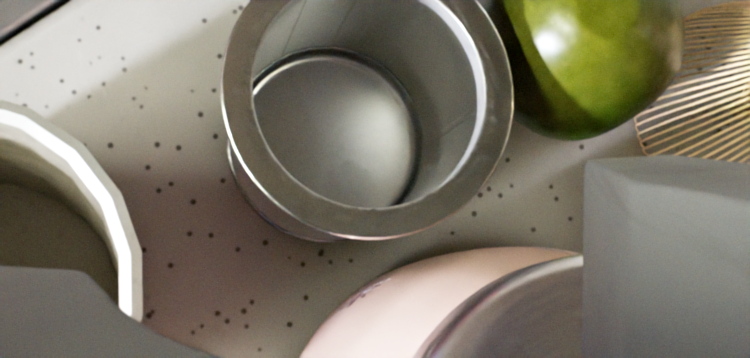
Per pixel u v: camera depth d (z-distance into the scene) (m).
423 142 0.323
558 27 0.267
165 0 0.320
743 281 0.122
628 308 0.142
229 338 0.311
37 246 0.298
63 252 0.299
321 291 0.318
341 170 0.323
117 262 0.249
